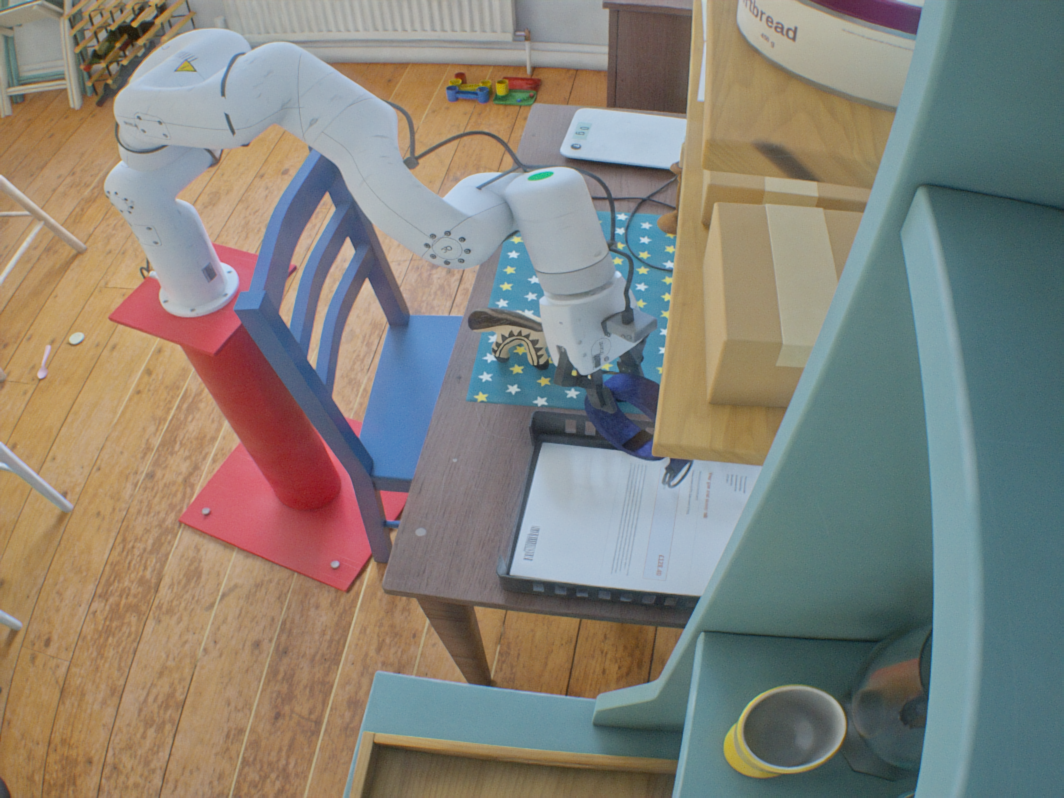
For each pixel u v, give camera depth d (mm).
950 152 161
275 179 2687
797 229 701
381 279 1575
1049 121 146
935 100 150
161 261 1225
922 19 147
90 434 2099
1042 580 114
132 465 2038
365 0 2762
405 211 821
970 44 136
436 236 831
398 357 1646
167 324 1314
